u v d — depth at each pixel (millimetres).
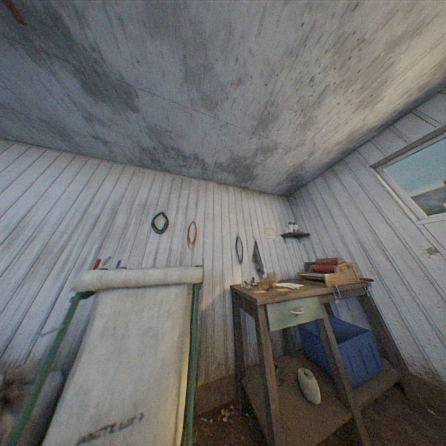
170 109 851
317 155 1255
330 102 835
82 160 1156
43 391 459
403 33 582
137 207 1134
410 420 657
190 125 953
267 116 909
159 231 1105
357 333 946
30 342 632
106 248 918
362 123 968
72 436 318
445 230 735
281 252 1479
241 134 1032
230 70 686
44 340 649
